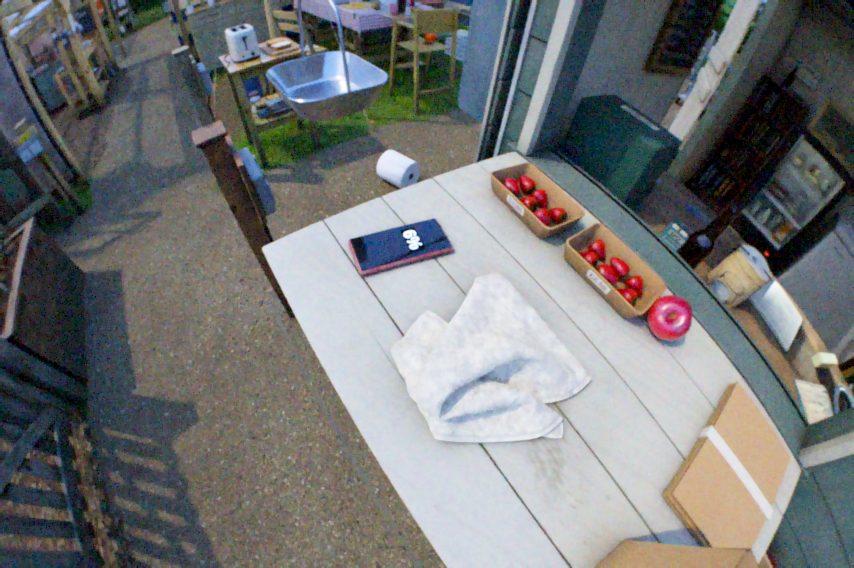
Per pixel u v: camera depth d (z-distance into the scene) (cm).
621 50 64.5
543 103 54.4
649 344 45.6
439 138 235.9
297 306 44.5
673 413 40.6
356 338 42.9
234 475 120.4
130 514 105.9
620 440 38.6
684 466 36.4
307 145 220.6
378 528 116.4
